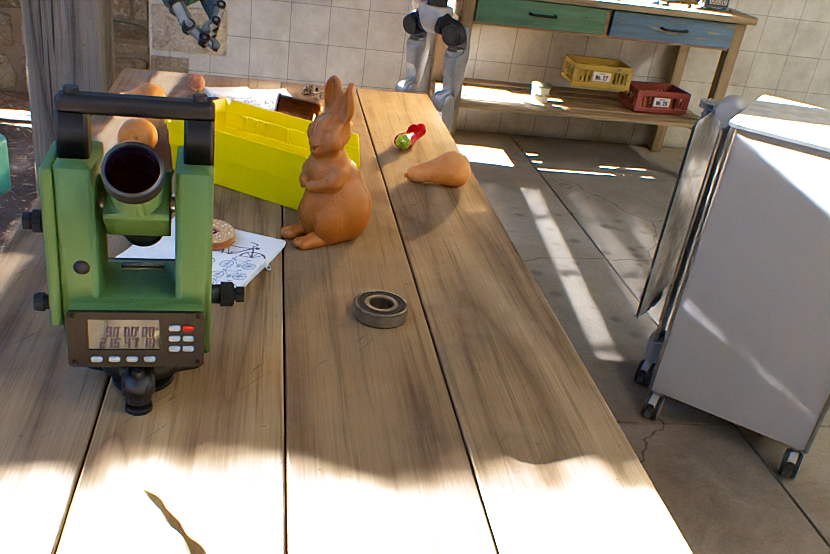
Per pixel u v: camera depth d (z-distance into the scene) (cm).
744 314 211.8
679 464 218.9
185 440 81.7
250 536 71.6
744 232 204.9
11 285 103.6
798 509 208.6
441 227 137.1
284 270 116.7
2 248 277.0
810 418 211.8
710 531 197.2
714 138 233.4
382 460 82.8
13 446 77.9
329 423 87.0
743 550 192.9
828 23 465.3
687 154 208.3
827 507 210.8
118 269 85.7
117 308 79.8
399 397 92.8
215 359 94.8
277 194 135.9
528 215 363.8
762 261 204.9
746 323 212.3
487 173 406.6
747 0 452.7
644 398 245.0
